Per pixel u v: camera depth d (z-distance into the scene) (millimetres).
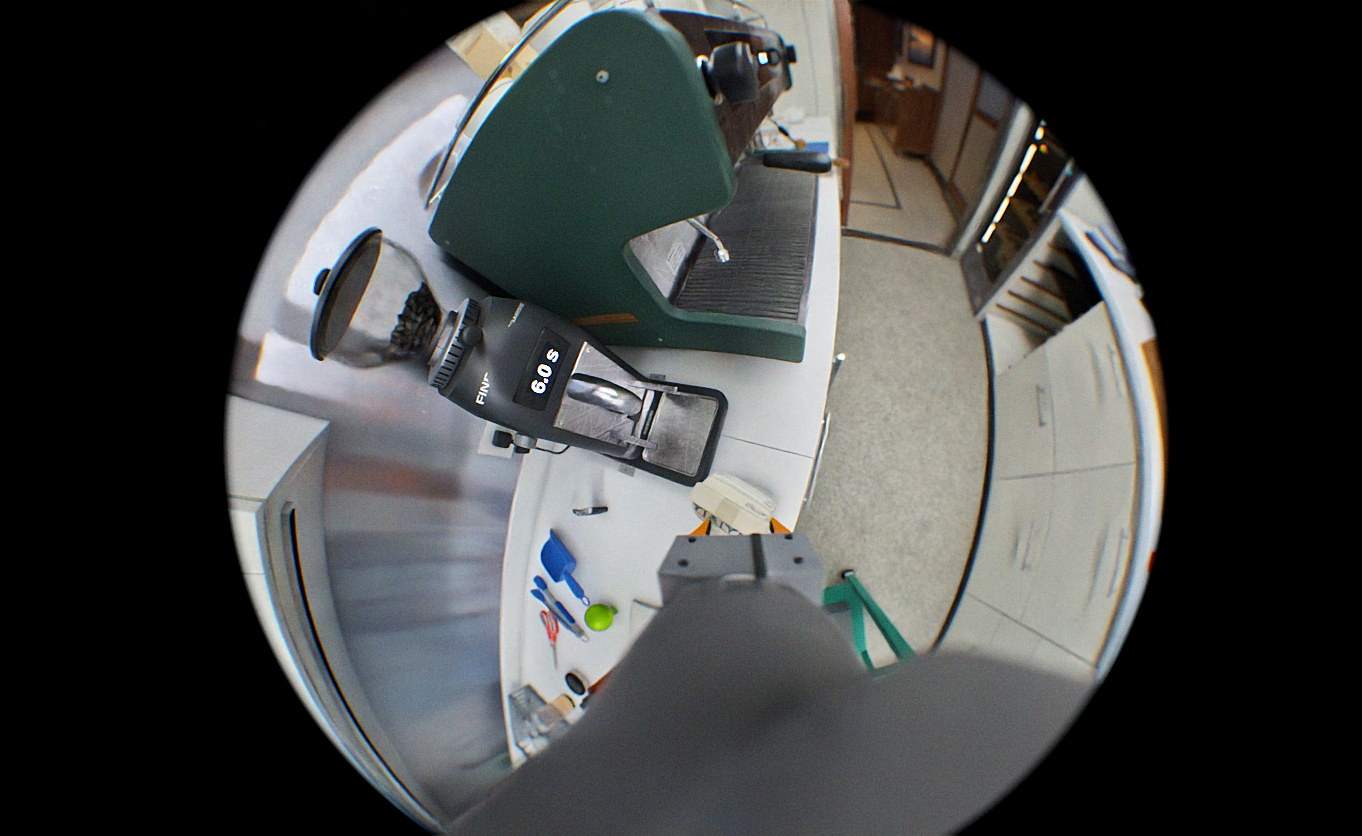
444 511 339
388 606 199
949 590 753
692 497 252
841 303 1269
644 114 71
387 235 121
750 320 311
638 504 461
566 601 485
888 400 1085
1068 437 283
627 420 378
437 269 223
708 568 133
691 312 340
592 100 58
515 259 240
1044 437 403
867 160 1357
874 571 953
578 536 502
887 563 936
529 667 500
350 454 162
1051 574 241
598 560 471
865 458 1088
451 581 346
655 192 137
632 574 437
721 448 424
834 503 1106
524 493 522
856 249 1280
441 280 238
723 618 64
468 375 175
